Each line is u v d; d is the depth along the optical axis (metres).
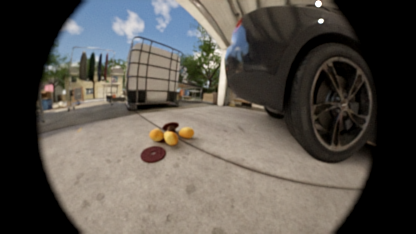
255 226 0.090
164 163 0.276
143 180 0.183
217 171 0.272
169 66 1.339
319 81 0.347
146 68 1.032
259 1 0.582
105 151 0.224
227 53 0.547
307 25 0.138
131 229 0.054
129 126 0.525
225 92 2.849
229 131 0.667
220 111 1.657
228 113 1.519
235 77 0.544
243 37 0.399
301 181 0.172
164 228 0.082
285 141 0.514
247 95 0.548
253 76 0.437
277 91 0.371
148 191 0.156
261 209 0.128
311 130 0.262
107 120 0.545
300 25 0.163
